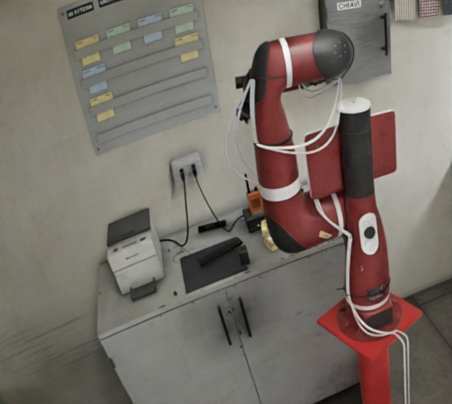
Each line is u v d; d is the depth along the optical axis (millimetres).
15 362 1685
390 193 2313
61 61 1245
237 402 1924
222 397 1866
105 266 1694
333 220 1231
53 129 1349
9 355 1653
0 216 1372
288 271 1712
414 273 2697
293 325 1862
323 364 2065
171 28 1403
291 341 1901
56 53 1220
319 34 947
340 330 1428
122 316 1485
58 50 1219
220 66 1579
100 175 1542
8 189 1346
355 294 1343
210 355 1726
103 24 1262
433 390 2295
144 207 1711
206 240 1780
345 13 1627
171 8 1363
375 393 1617
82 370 1910
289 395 2061
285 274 1713
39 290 1611
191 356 1681
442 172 2402
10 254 1465
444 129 2259
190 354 1674
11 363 1675
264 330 1799
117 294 1569
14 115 1235
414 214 2463
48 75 1242
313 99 1849
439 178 2414
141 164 1614
